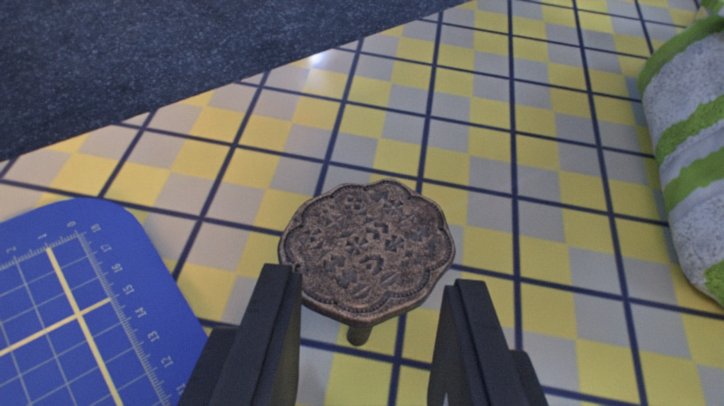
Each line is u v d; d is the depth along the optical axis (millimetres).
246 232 196
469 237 204
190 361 161
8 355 158
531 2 318
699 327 188
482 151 234
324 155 224
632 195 225
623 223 215
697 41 221
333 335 174
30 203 196
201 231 195
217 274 184
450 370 87
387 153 228
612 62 286
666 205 209
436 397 98
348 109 244
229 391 67
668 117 220
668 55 231
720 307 194
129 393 154
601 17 314
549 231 209
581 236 209
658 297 194
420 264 130
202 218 198
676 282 199
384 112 245
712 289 187
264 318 81
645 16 319
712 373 177
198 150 220
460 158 230
